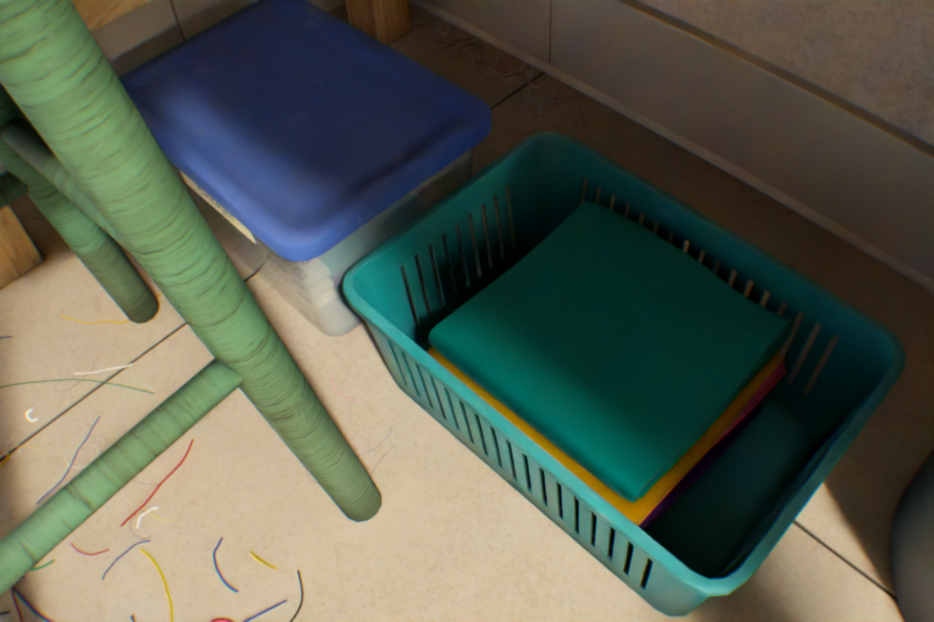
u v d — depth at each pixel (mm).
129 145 273
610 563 477
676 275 512
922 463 482
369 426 568
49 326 639
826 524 502
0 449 569
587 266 521
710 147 711
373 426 568
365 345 611
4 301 659
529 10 776
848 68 567
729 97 660
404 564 504
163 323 635
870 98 568
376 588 495
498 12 812
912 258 614
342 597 493
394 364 542
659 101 723
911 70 529
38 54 234
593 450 441
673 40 668
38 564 513
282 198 530
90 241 536
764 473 524
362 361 602
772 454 532
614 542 440
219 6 800
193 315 338
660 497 456
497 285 516
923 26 503
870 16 528
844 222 647
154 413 360
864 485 516
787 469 524
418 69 604
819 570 483
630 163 718
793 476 520
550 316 497
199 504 537
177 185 301
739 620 469
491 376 474
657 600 456
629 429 447
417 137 560
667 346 480
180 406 361
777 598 475
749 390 479
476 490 533
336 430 454
